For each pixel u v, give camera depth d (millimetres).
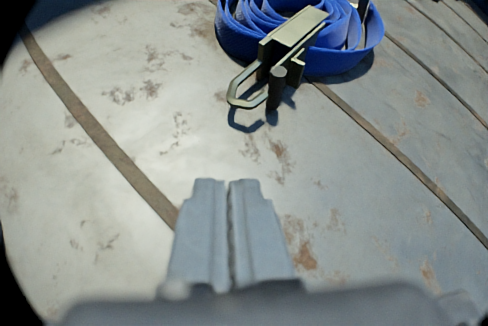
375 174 228
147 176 172
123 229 153
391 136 257
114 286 137
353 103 263
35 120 166
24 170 149
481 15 653
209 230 59
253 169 197
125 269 143
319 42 244
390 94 289
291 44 207
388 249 197
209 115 208
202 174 184
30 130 162
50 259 132
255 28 231
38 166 153
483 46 496
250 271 51
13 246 127
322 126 237
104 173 165
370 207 210
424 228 216
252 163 199
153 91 204
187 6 265
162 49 227
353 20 299
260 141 210
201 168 186
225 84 228
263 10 259
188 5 266
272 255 55
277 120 225
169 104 203
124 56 212
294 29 220
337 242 188
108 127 180
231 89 196
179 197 172
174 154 185
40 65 184
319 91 257
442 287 194
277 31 216
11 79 172
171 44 233
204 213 64
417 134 271
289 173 204
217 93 221
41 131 164
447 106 317
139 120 189
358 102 266
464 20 531
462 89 355
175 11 256
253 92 233
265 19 238
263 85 240
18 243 129
